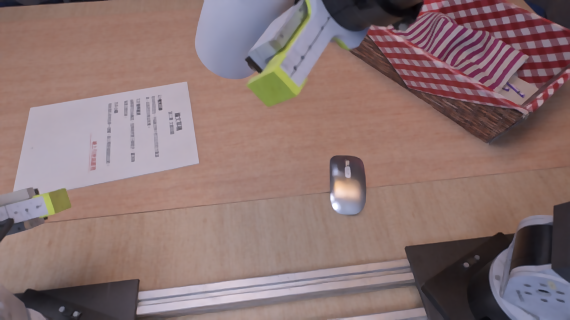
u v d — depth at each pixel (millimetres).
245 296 467
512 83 736
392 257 529
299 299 487
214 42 317
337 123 677
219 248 537
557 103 708
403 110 697
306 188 594
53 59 784
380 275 484
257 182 601
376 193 592
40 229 555
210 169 616
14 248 537
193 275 514
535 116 688
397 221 563
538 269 322
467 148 643
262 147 644
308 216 568
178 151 635
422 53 624
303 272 485
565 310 336
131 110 693
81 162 621
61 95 720
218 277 512
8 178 606
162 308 459
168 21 866
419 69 655
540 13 1279
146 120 678
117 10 898
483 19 752
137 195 587
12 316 336
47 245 540
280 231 553
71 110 693
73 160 624
